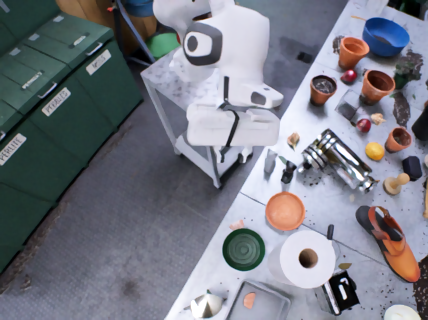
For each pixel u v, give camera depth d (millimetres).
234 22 392
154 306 1390
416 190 819
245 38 396
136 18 2140
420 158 879
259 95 429
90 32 1353
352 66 1037
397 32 1112
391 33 1138
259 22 390
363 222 743
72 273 1441
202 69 996
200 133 481
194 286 667
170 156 1845
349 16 1280
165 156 1843
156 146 1879
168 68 1071
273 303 651
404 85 1003
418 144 908
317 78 921
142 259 1511
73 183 1717
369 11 1323
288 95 2148
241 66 421
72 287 1403
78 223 1588
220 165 1584
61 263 1463
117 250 1526
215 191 1737
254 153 1879
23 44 1325
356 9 1322
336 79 1040
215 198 1714
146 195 1703
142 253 1528
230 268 694
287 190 806
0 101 1104
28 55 1263
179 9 719
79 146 1610
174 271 1490
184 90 1014
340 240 738
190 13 753
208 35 410
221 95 456
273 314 638
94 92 1524
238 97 442
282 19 2677
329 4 2894
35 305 1336
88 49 1305
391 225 719
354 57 969
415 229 756
